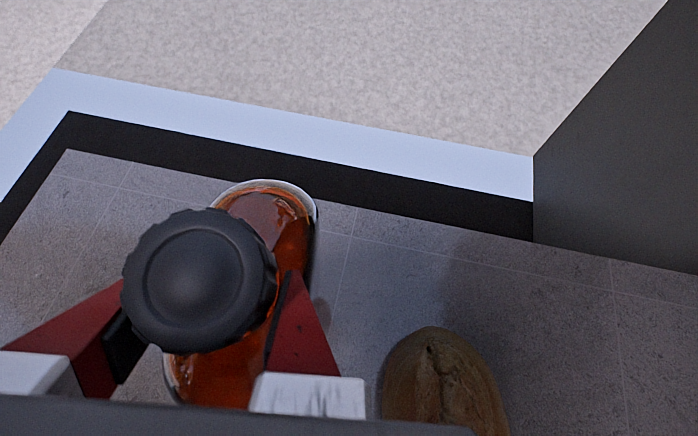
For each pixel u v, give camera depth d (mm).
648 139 761
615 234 802
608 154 888
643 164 760
